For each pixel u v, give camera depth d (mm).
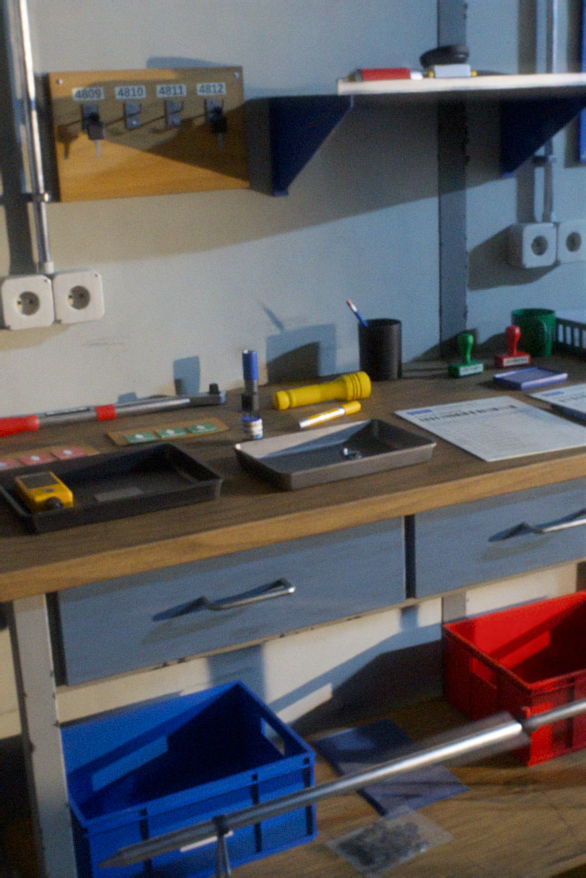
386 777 1821
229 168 1996
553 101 2100
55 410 1983
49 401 1975
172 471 1649
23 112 1844
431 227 2222
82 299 1924
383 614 2390
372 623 2383
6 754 2094
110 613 1423
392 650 2422
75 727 2060
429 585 1628
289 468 1644
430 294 2257
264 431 1836
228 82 1959
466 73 1888
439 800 2096
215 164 1983
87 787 2099
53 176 1888
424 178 2190
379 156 2138
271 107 2017
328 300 2163
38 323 1886
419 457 1631
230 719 2205
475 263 2286
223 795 1890
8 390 1939
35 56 1832
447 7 2125
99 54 1874
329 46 2044
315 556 1533
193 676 2227
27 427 1872
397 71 1836
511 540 1674
